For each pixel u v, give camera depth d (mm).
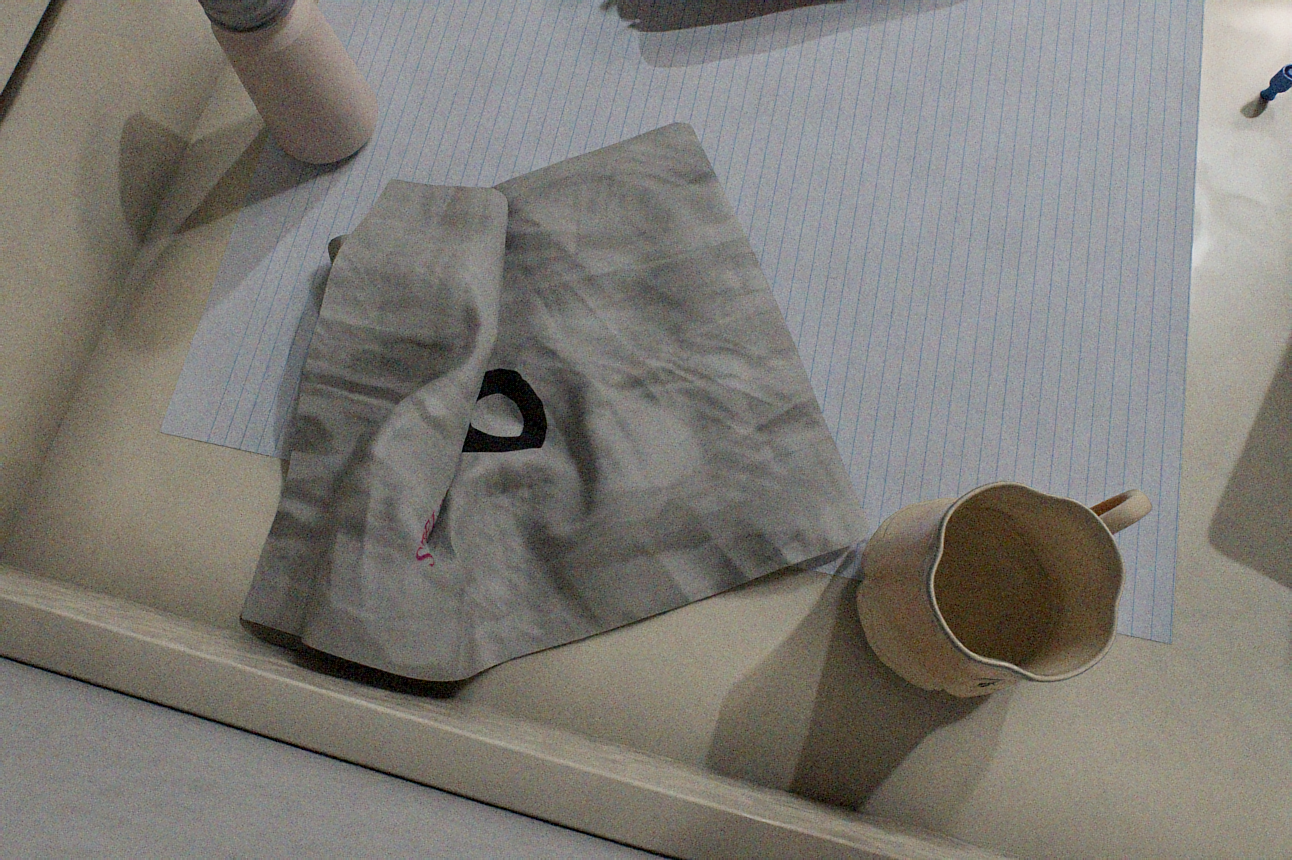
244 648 339
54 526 406
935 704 378
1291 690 376
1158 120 452
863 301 428
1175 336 420
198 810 193
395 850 204
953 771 371
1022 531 357
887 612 350
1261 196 439
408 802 254
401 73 468
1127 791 367
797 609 390
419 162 453
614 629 389
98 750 217
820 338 423
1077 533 316
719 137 454
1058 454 406
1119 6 471
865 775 371
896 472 405
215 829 183
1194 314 423
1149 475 402
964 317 425
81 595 361
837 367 419
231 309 433
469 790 279
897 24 470
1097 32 466
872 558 368
